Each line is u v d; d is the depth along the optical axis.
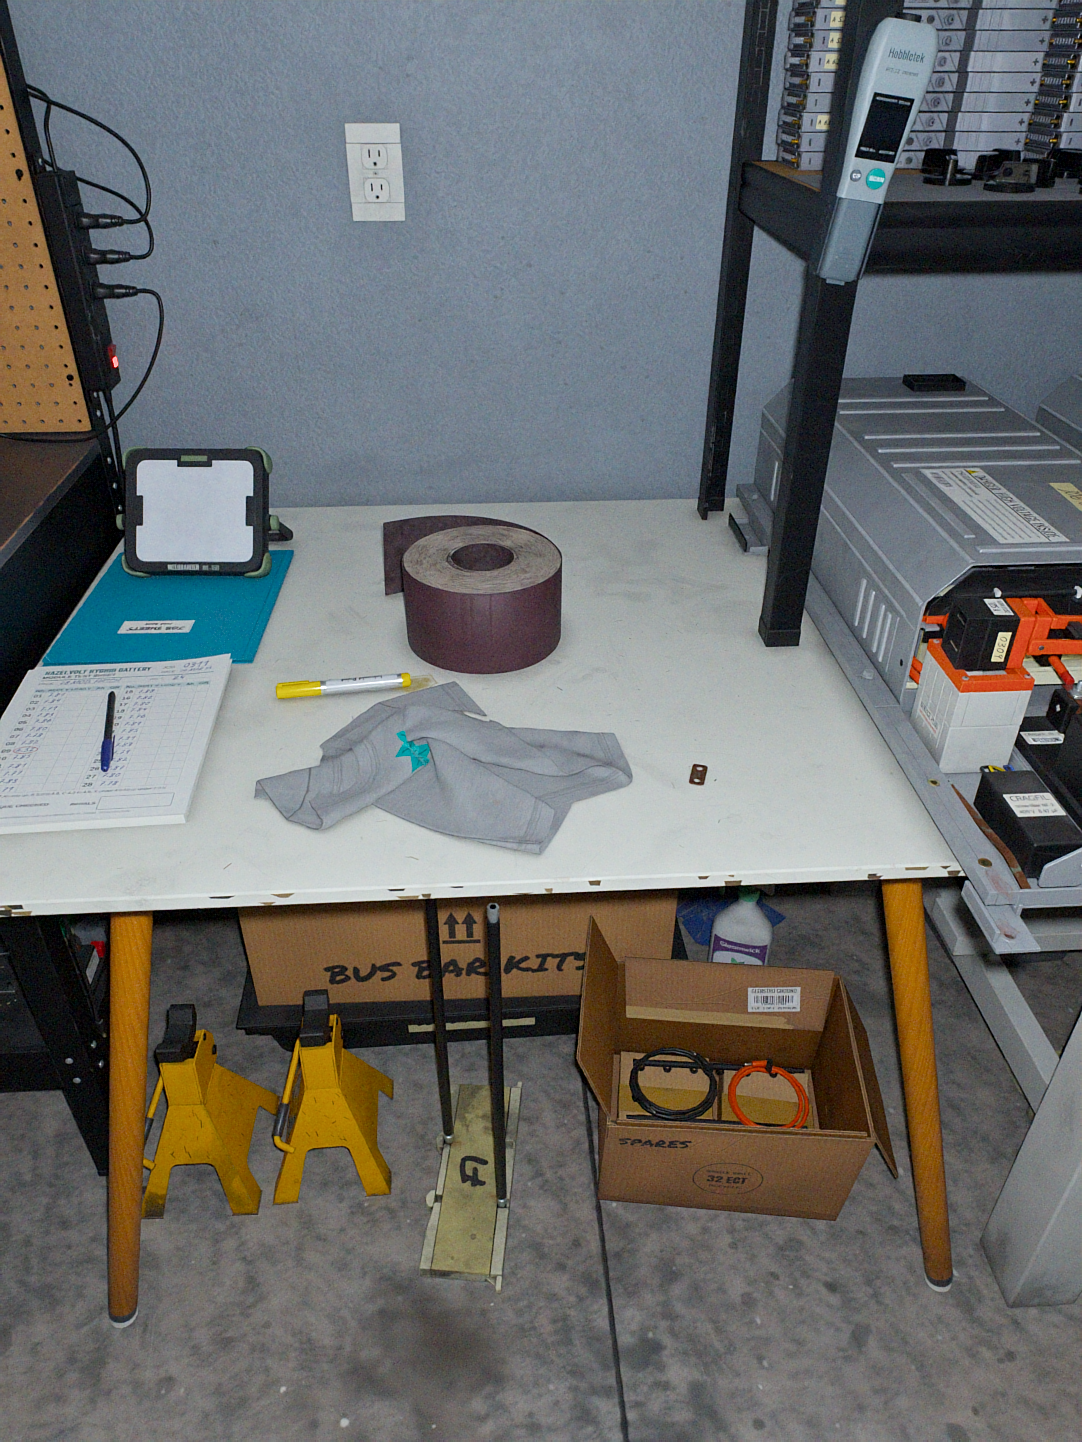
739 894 1.631
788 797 0.970
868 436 1.256
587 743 1.034
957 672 0.934
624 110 1.314
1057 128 1.191
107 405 1.423
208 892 0.861
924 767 0.960
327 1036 1.356
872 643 1.101
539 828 0.926
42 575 1.237
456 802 0.944
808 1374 1.247
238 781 0.989
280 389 1.481
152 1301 1.317
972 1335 1.285
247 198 1.342
